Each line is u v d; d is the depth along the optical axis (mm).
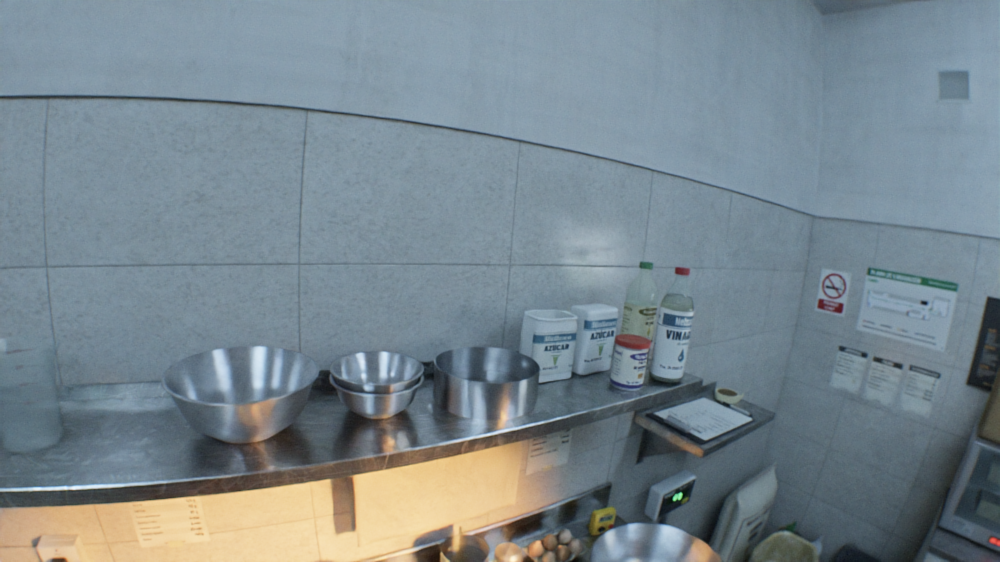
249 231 686
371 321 837
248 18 597
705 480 1748
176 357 650
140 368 617
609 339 1008
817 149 1772
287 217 717
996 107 1083
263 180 682
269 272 718
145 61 526
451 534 1046
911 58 1353
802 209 1756
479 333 974
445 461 890
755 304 1654
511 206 955
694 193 1295
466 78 829
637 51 1053
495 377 924
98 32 471
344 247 783
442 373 754
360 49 710
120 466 433
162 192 595
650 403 900
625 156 1094
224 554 739
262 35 617
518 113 907
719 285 1468
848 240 1720
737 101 1336
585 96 991
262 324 726
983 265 1203
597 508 1319
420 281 877
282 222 714
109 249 562
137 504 630
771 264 1677
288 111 680
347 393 650
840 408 1743
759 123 1435
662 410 1358
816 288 1867
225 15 575
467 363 910
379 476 811
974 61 1122
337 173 749
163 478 437
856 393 1678
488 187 916
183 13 538
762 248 1606
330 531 865
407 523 862
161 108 566
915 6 1281
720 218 1398
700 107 1229
